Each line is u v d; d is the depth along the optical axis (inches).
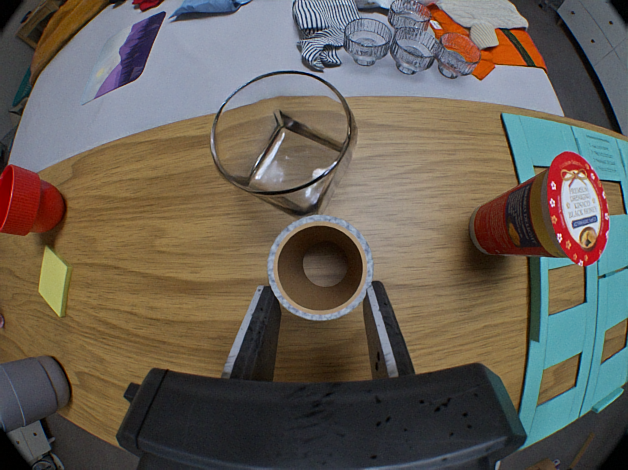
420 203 8.32
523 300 7.56
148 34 18.57
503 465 28.75
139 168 9.31
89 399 8.11
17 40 31.82
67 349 8.53
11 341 8.95
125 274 8.75
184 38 17.93
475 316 7.67
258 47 16.93
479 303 7.72
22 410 4.36
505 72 15.37
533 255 5.26
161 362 8.19
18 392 4.64
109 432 7.81
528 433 6.37
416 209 8.31
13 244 9.80
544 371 7.00
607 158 7.59
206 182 8.95
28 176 6.67
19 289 9.31
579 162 3.87
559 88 38.21
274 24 17.24
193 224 8.78
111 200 9.25
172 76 17.27
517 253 5.86
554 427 6.18
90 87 18.38
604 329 6.58
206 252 8.61
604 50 27.16
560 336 6.92
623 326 6.57
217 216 8.75
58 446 34.37
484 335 7.54
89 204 9.36
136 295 8.60
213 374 8.02
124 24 19.80
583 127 8.17
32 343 8.76
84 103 18.09
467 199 8.22
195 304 8.40
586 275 7.16
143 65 17.80
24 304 9.13
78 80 19.13
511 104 15.11
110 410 7.99
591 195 3.75
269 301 4.15
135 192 9.18
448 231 8.13
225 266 8.50
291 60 16.51
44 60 20.30
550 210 3.81
